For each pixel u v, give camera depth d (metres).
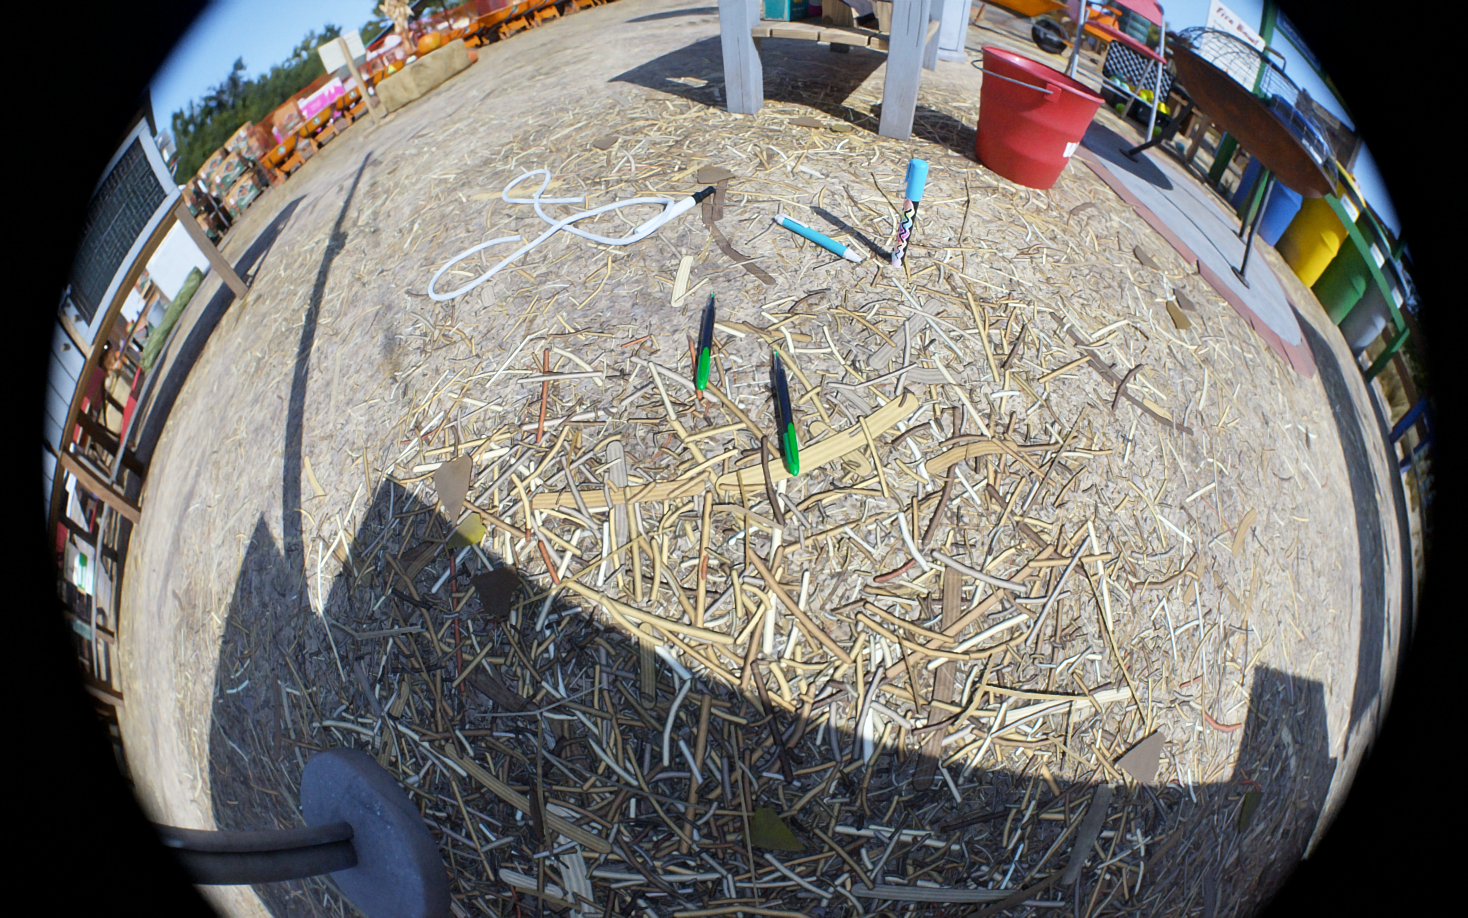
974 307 0.426
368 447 0.393
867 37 0.486
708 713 0.269
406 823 0.194
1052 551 0.301
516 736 0.260
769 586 0.310
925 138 0.648
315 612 0.300
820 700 0.269
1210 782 0.149
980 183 0.565
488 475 0.365
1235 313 0.442
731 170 0.583
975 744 0.240
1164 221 0.566
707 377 0.388
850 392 0.381
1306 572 0.208
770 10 0.553
